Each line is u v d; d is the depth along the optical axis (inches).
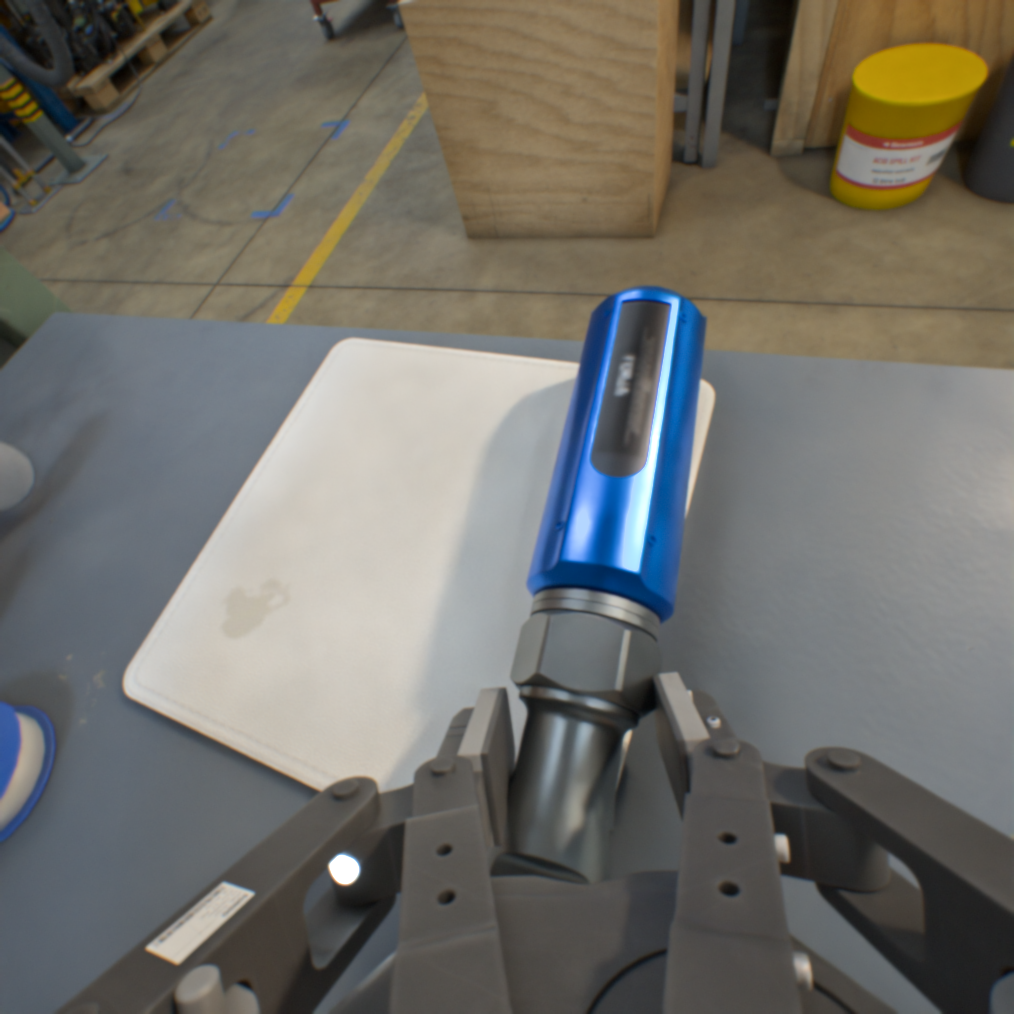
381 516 8.52
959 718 5.75
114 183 105.03
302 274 74.83
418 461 8.90
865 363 8.16
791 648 6.45
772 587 6.85
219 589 8.51
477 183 63.28
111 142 116.40
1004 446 7.08
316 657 7.58
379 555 8.18
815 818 3.60
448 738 5.22
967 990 2.74
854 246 55.51
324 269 74.27
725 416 8.23
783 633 6.55
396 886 4.06
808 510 7.23
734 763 3.89
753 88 73.54
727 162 66.80
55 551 9.93
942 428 7.39
